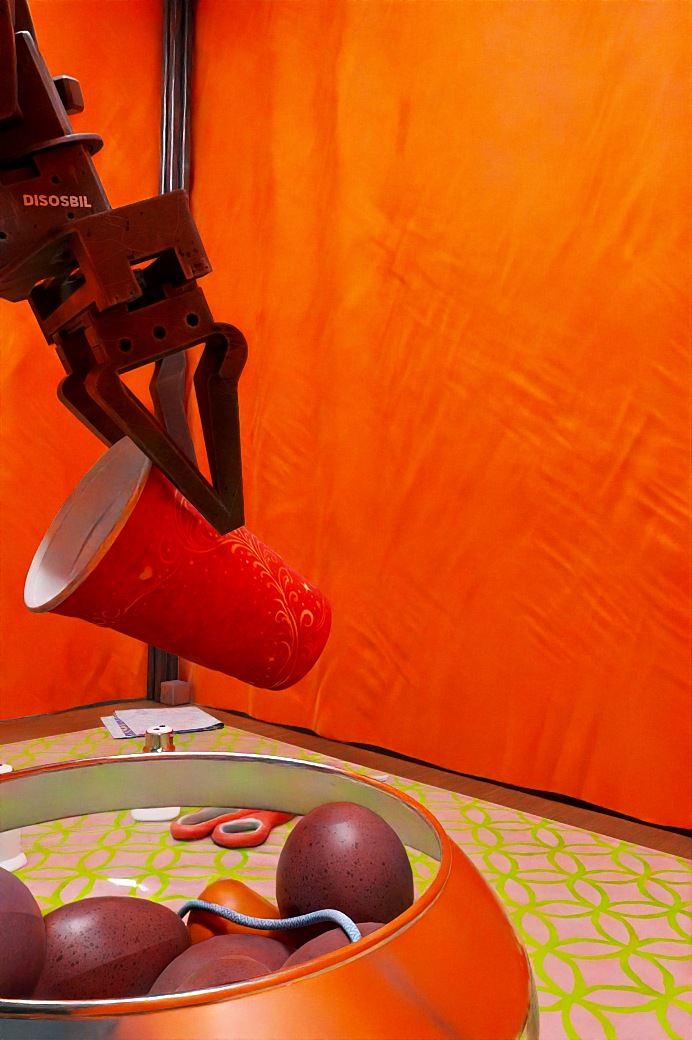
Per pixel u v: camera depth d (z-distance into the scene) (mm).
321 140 929
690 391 628
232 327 271
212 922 337
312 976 207
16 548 942
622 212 668
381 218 866
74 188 275
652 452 642
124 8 1055
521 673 723
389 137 861
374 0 879
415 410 817
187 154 1076
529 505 724
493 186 756
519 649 725
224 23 1051
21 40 261
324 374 907
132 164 1064
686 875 534
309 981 206
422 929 237
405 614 821
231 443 286
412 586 815
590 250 693
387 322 856
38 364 963
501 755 733
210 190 1055
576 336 703
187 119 1076
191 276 237
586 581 688
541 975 408
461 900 263
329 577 883
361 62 885
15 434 941
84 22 1017
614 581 666
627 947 438
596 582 679
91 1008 188
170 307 260
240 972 236
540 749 712
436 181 804
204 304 265
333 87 909
